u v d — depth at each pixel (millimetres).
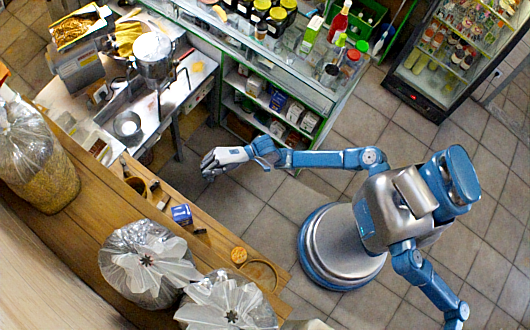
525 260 2950
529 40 2555
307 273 2651
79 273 872
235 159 1656
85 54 1804
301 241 2661
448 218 1669
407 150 3168
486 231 3004
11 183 703
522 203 3147
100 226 920
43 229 895
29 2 3306
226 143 2992
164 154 2665
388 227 1709
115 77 2066
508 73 2985
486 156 3263
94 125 1951
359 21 3207
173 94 2204
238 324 623
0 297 288
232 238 1838
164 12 2225
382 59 3380
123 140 2070
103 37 1813
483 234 2987
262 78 2367
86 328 477
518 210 3115
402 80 3112
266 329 639
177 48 2285
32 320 318
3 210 743
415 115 3304
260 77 2372
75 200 933
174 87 2221
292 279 2693
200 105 2829
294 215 2858
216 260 928
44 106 1954
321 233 2540
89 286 871
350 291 2707
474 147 3277
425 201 1506
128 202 950
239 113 2696
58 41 1665
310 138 2376
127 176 1879
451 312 1812
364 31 3272
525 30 1983
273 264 1818
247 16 2060
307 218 2734
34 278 485
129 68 1931
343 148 3098
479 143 3302
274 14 1929
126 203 949
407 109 3315
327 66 1923
